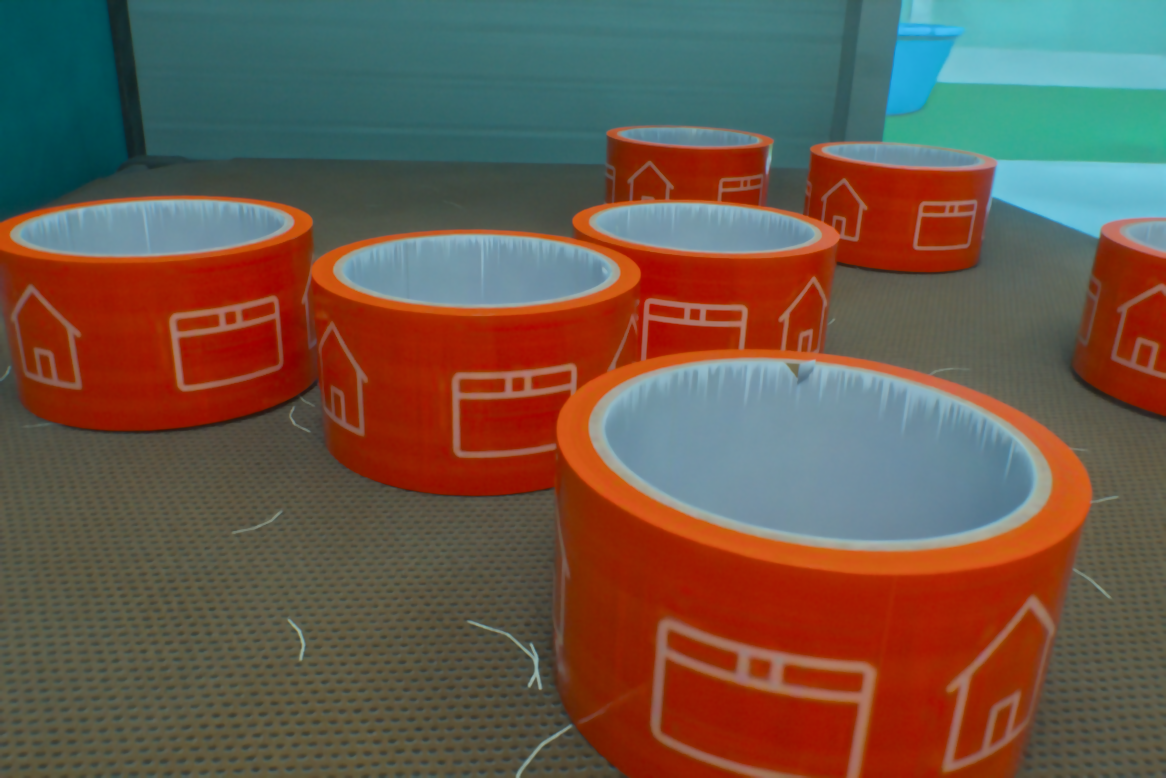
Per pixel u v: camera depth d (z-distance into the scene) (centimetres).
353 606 21.2
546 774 16.8
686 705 15.5
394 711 18.2
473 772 16.8
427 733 17.7
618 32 79.8
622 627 16.0
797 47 81.5
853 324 41.3
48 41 63.3
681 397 21.3
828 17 80.8
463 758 17.1
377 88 79.7
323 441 28.9
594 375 26.3
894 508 21.7
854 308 43.4
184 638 19.9
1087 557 24.2
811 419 22.1
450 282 32.4
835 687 14.5
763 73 82.0
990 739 15.7
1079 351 35.5
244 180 64.3
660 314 31.7
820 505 22.7
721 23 80.2
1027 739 17.1
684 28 80.1
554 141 82.5
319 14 77.3
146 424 28.5
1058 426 31.8
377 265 30.5
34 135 61.4
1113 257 33.3
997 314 43.0
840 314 42.5
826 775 15.1
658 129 58.9
